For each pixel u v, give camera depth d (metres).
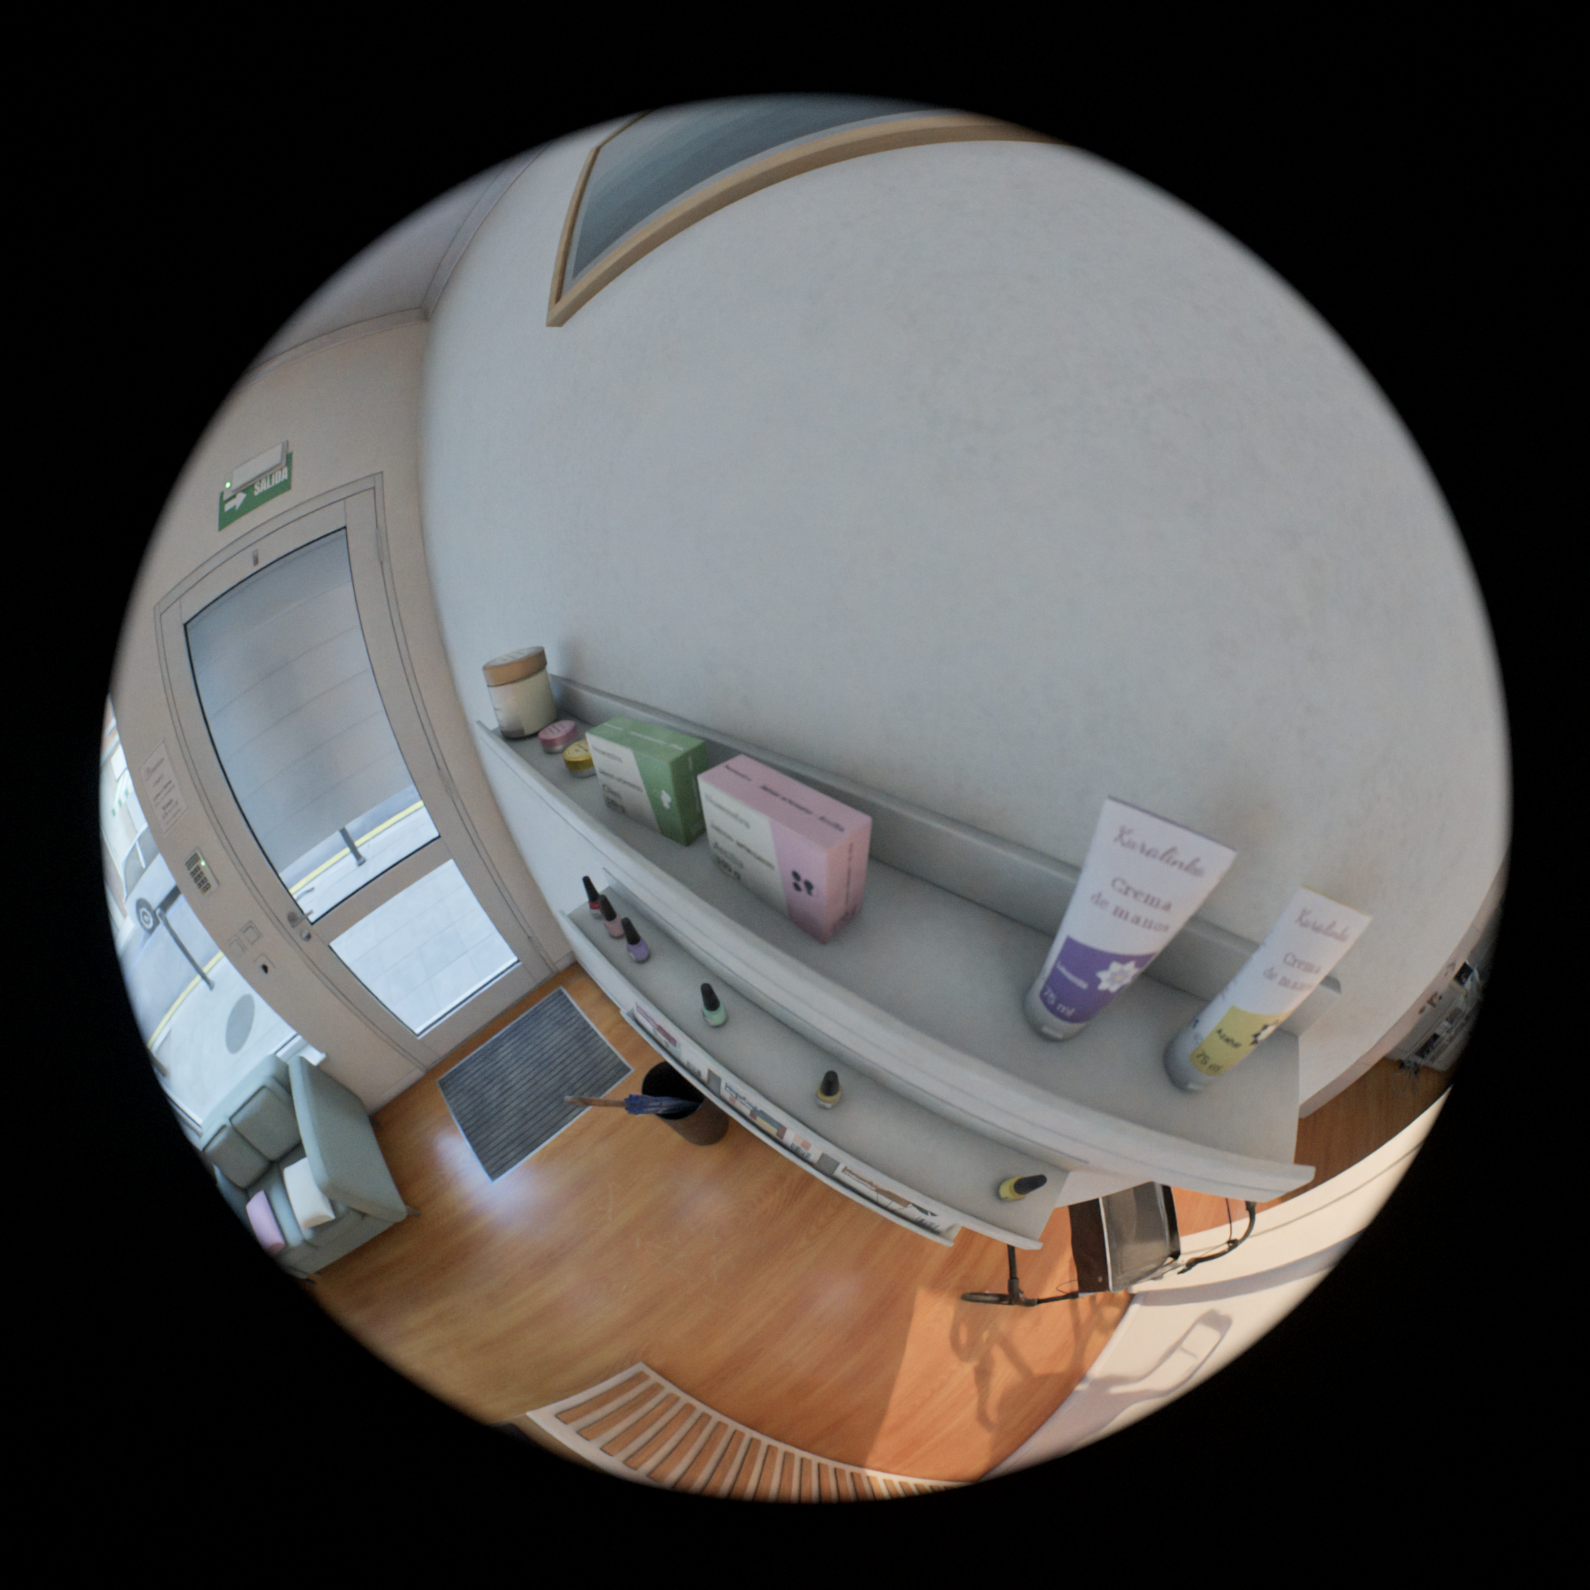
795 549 0.195
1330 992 0.084
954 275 0.074
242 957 0.455
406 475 0.645
